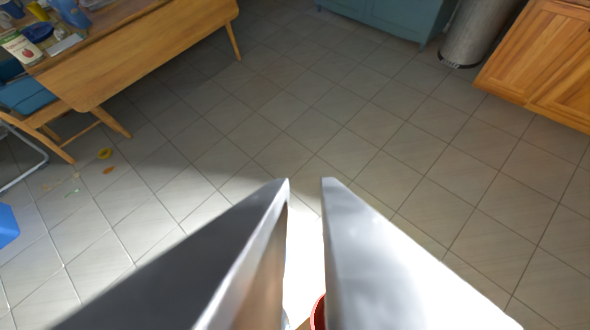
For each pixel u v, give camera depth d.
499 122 1.711
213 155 1.819
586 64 1.314
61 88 1.408
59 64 1.342
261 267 0.053
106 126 2.085
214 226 0.054
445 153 1.633
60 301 1.411
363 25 2.426
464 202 1.459
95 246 1.557
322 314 0.479
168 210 1.631
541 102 1.575
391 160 1.648
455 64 1.955
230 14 1.902
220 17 1.857
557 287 1.206
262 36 2.507
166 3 1.563
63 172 1.884
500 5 1.565
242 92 2.124
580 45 1.281
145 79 2.350
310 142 1.789
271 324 0.063
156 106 2.146
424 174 1.574
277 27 2.560
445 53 1.994
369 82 2.030
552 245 1.300
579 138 1.590
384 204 1.503
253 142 1.842
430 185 1.533
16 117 1.571
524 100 1.652
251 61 2.323
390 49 2.208
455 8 2.070
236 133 1.902
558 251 1.283
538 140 1.612
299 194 1.593
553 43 1.353
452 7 1.989
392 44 2.239
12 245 1.619
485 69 1.689
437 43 2.184
